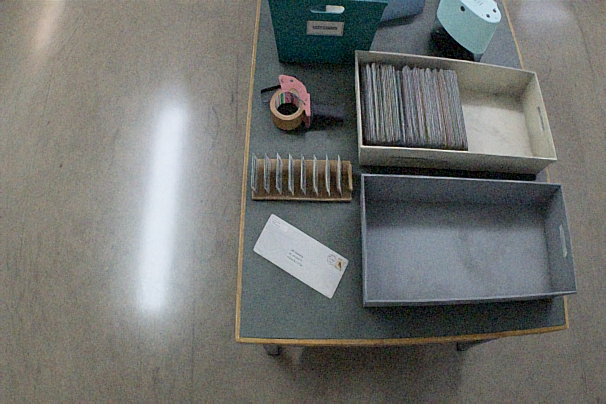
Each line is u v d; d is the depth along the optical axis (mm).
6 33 2450
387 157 1204
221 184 2101
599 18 2670
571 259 1064
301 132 1290
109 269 1945
